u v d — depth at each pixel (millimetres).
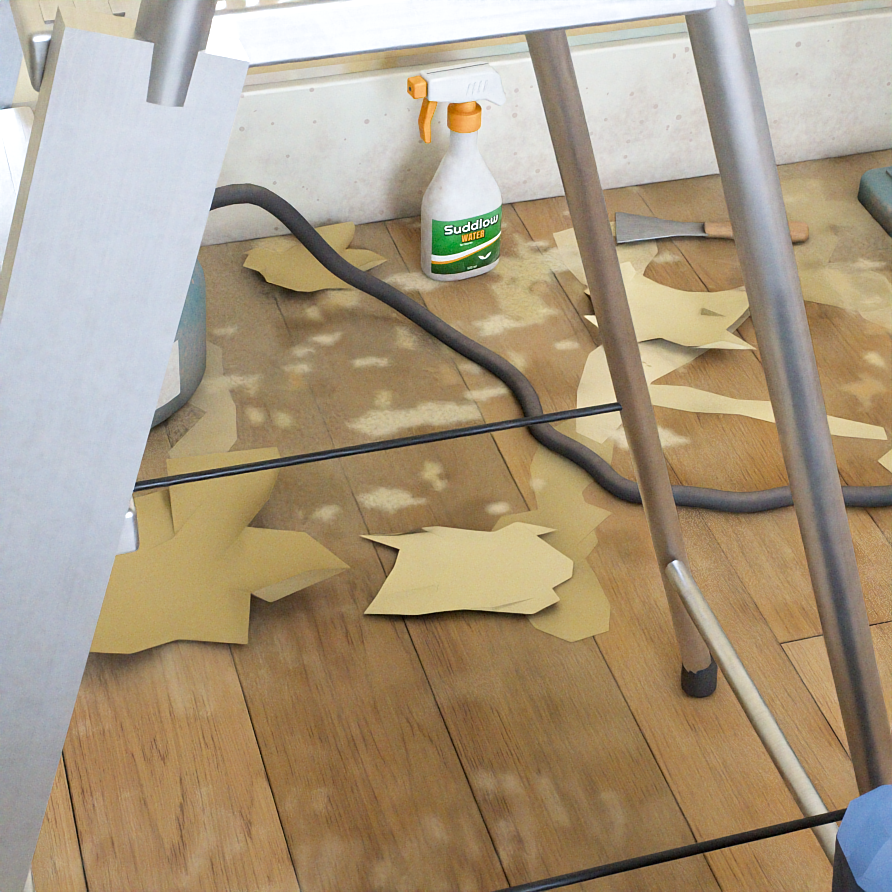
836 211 2010
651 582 1552
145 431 677
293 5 622
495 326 1832
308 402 1734
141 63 598
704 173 2058
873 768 928
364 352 1796
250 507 1586
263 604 1524
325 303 1857
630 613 1523
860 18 1993
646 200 2022
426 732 1419
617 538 1594
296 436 1695
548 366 1784
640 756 1404
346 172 1926
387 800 1367
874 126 2086
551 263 1921
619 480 1627
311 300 1863
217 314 1841
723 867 1325
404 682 1459
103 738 1408
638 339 1812
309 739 1411
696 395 1752
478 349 1774
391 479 1650
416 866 1321
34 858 1321
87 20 595
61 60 590
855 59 2023
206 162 624
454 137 1810
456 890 1305
